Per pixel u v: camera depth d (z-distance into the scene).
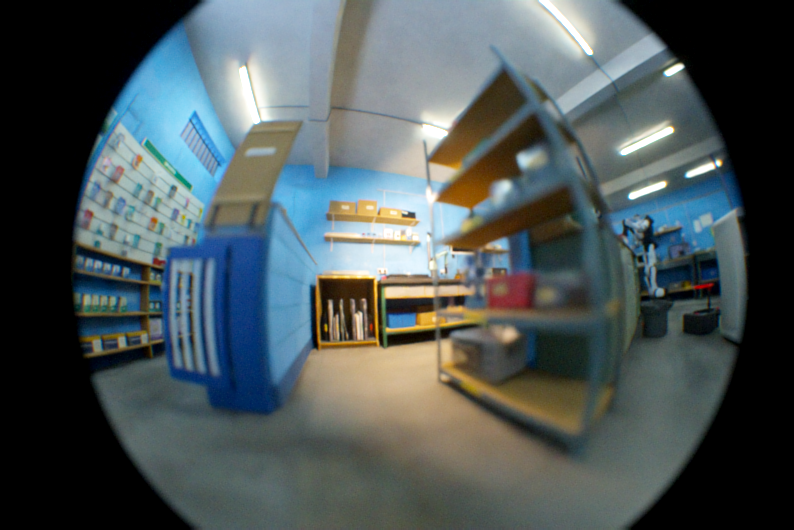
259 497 0.170
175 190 0.868
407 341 2.386
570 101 1.201
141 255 0.561
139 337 0.434
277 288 0.909
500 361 0.800
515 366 0.840
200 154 1.514
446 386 1.055
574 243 0.769
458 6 0.571
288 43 0.736
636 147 1.412
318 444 0.491
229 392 0.544
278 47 0.734
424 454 0.482
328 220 2.728
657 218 1.699
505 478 0.307
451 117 1.995
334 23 0.595
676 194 1.715
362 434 0.597
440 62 1.209
